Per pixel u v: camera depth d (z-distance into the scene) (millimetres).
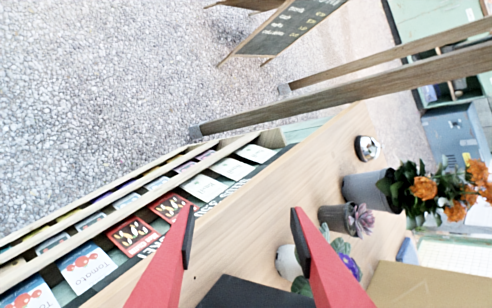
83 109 1405
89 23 1504
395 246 945
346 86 1042
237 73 2089
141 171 1122
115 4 1610
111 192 1056
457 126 3911
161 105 1665
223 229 551
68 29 1434
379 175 744
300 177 719
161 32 1764
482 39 817
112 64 1534
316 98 1133
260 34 1756
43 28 1365
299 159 730
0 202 1150
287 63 2486
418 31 3864
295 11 1643
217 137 1872
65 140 1333
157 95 1665
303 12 1686
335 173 815
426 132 4174
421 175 680
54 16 1401
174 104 1719
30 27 1329
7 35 1268
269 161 795
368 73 3421
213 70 1962
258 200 620
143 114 1592
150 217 726
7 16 1280
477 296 666
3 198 1155
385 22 4057
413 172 706
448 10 3601
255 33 1708
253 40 1797
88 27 1497
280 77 2390
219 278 523
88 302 418
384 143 3326
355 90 1025
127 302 101
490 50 764
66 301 508
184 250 125
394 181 778
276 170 671
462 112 3831
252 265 577
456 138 3957
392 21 4059
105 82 1494
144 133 1575
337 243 557
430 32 3782
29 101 1271
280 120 2289
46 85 1328
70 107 1372
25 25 1322
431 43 1593
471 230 3111
